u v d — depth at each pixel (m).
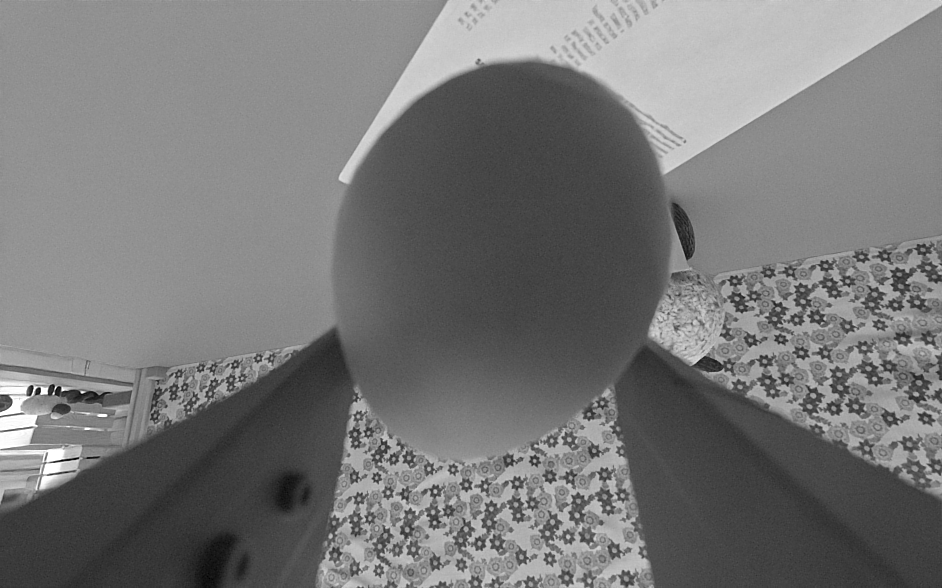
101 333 0.498
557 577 0.456
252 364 0.635
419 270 0.052
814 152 0.309
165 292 0.413
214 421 0.054
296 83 0.209
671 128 0.267
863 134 0.295
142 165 0.250
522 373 0.055
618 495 0.470
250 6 0.173
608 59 0.214
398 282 0.054
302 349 0.075
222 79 0.202
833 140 0.298
